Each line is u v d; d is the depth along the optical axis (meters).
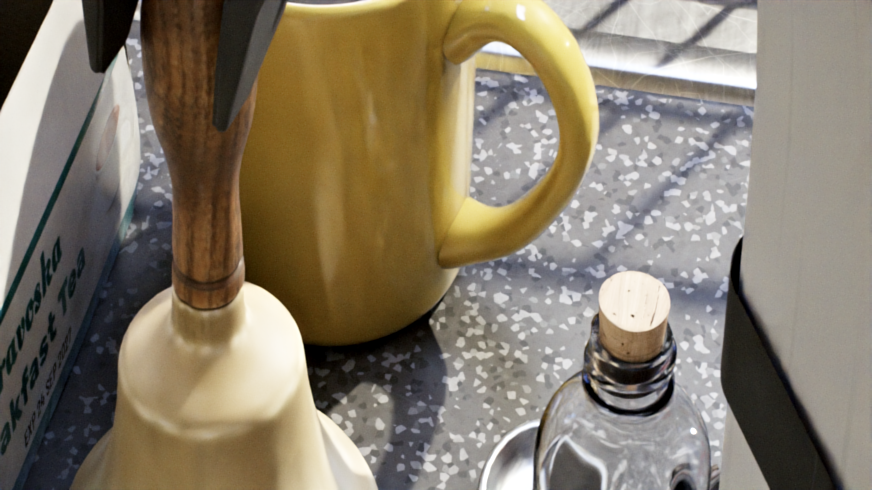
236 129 0.521
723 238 0.675
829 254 0.246
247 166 0.614
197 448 0.555
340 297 0.632
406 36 0.591
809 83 0.241
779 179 0.255
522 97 0.712
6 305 0.582
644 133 0.703
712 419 0.632
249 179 0.616
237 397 0.556
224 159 0.526
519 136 0.701
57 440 0.625
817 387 0.255
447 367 0.643
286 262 0.627
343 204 0.614
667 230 0.677
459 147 0.631
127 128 0.660
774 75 0.251
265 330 0.566
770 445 0.268
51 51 0.604
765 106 0.255
